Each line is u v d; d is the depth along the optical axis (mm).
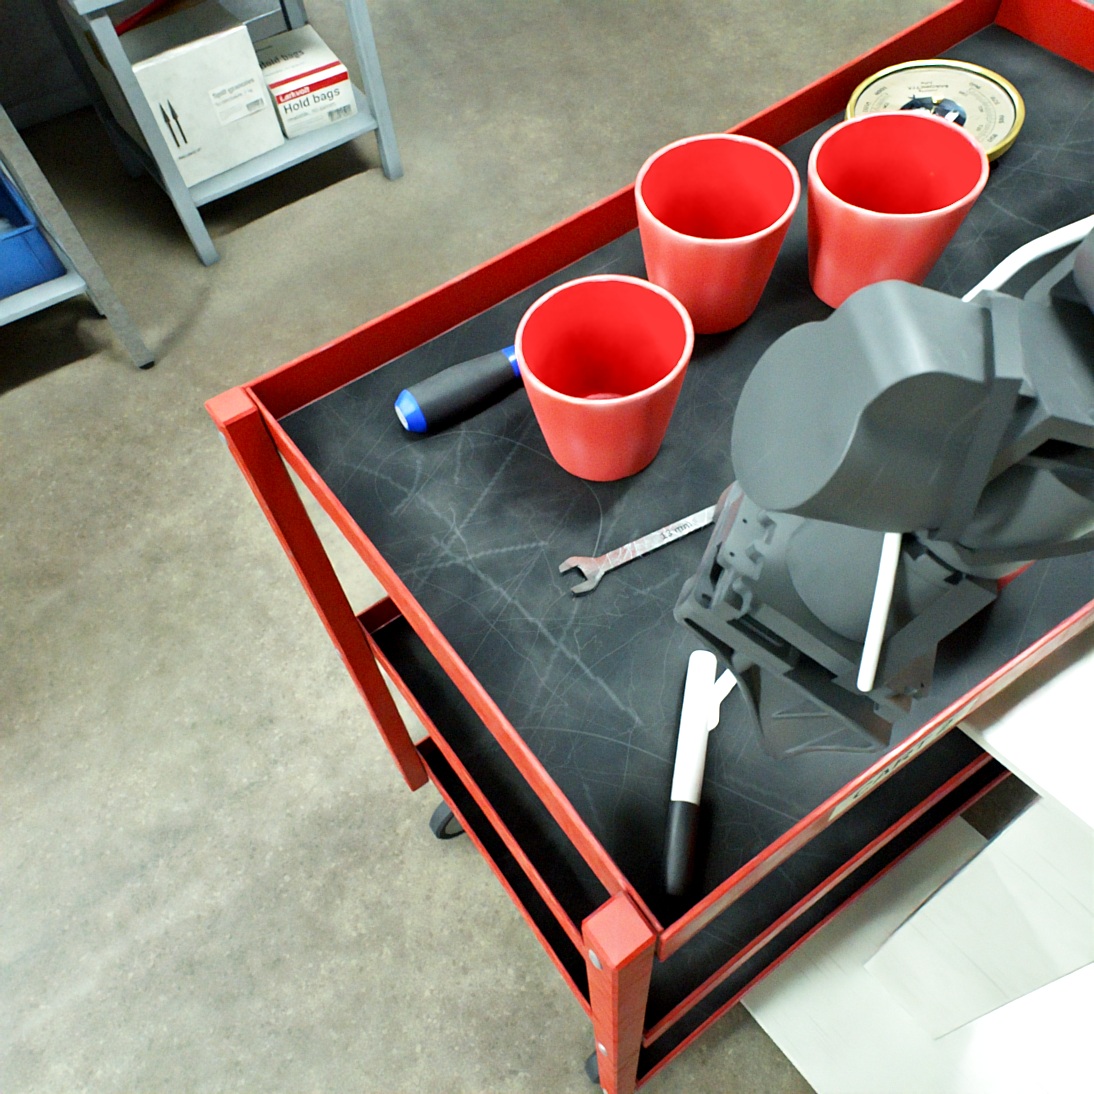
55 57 2203
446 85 2301
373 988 1261
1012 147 809
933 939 1020
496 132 2204
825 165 693
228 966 1285
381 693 1008
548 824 853
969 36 892
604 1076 918
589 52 2342
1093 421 279
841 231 660
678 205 718
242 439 654
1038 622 583
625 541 626
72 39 1930
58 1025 1264
